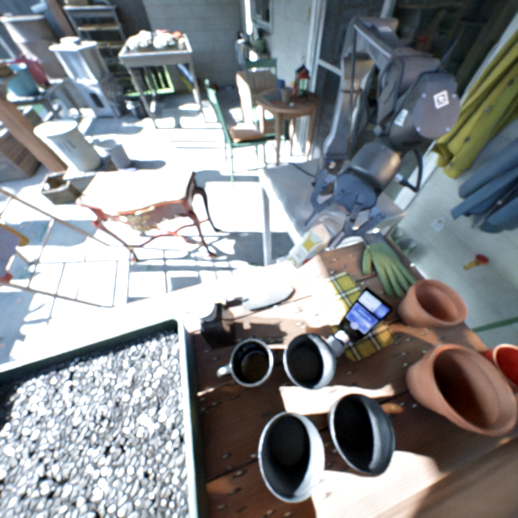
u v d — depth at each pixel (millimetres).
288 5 2113
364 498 326
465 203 880
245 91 2623
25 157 2358
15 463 306
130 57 2453
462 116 811
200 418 386
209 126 3209
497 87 709
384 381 421
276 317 502
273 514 316
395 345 463
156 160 2598
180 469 303
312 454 324
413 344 464
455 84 228
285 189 779
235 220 1945
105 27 3077
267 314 506
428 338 472
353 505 322
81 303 1328
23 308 1421
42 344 464
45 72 3198
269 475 290
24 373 377
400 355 451
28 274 1586
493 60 700
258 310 513
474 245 1027
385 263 580
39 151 2036
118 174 1306
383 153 287
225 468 346
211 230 1867
